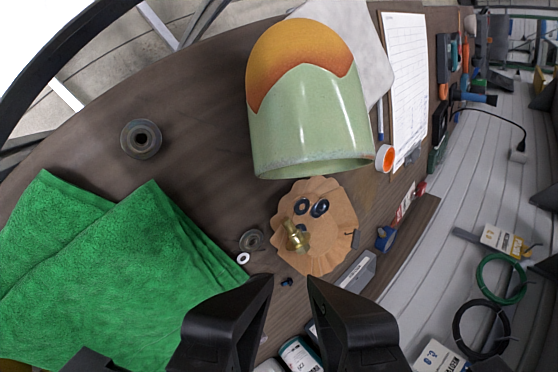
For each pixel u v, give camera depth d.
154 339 0.141
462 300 0.357
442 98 0.493
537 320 0.229
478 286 0.334
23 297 0.063
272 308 0.293
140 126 0.111
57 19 0.059
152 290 0.131
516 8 1.192
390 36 0.242
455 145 0.740
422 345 0.330
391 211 0.465
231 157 0.172
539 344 0.193
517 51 1.092
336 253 0.304
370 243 0.447
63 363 0.077
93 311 0.101
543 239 0.329
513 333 0.244
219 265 0.178
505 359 0.219
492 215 0.462
